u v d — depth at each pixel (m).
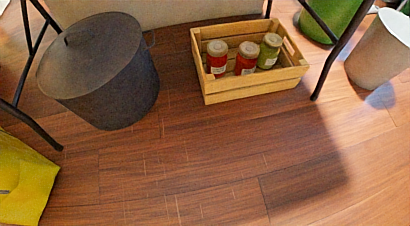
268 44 0.577
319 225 0.442
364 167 0.503
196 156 0.565
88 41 0.434
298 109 0.618
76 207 0.501
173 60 0.750
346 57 0.724
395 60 0.455
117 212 0.495
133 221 0.482
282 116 0.610
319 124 0.587
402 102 0.600
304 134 0.575
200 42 0.653
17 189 0.382
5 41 0.983
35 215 0.447
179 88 0.683
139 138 0.602
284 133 0.581
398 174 0.474
